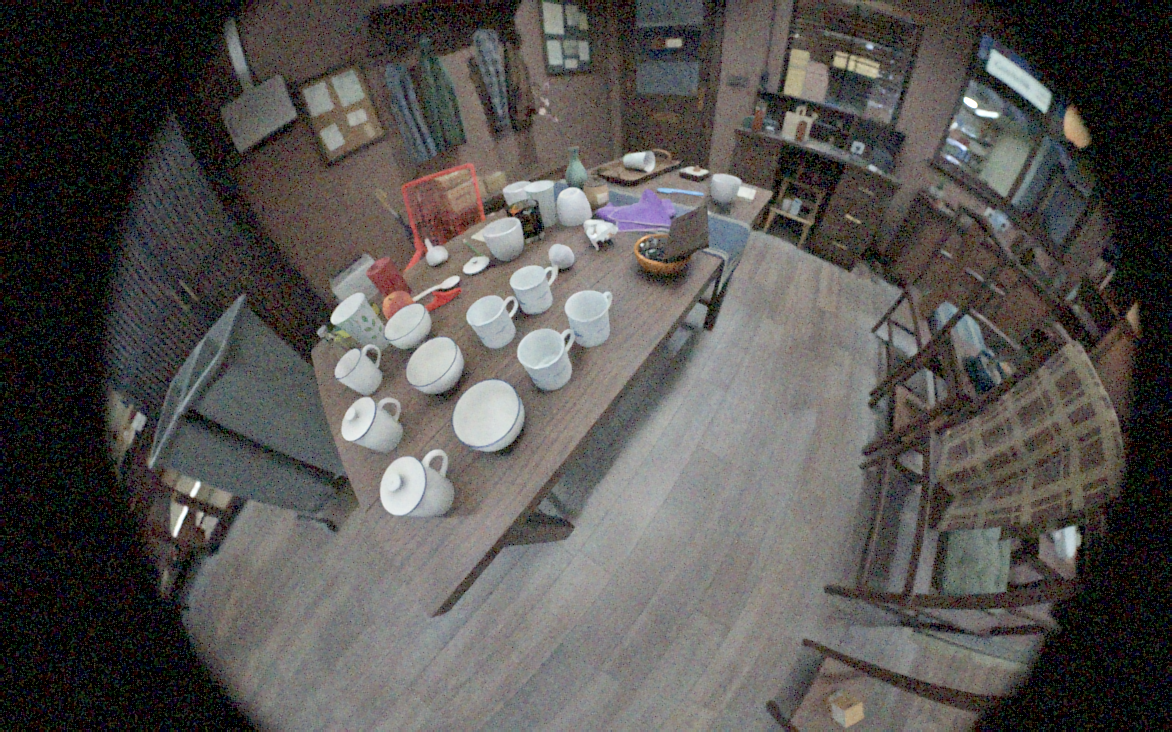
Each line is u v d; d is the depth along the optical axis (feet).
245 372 1.295
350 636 1.722
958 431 1.466
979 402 1.354
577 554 2.699
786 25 3.325
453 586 0.738
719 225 2.123
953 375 1.832
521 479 0.996
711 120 6.382
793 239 6.563
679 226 1.688
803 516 2.748
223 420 1.112
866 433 3.276
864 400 3.604
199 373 1.025
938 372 2.546
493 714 1.492
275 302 2.270
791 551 2.523
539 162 7.001
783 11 3.070
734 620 2.152
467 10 2.806
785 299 5.049
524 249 1.998
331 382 1.308
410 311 1.445
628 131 8.155
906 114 3.174
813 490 2.919
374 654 1.665
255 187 1.920
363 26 1.701
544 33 4.389
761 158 5.176
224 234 1.278
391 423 1.038
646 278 1.695
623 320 1.480
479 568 0.827
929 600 0.929
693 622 2.190
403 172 4.242
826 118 4.542
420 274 1.935
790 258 5.967
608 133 8.431
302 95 1.749
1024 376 0.900
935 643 1.245
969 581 0.890
